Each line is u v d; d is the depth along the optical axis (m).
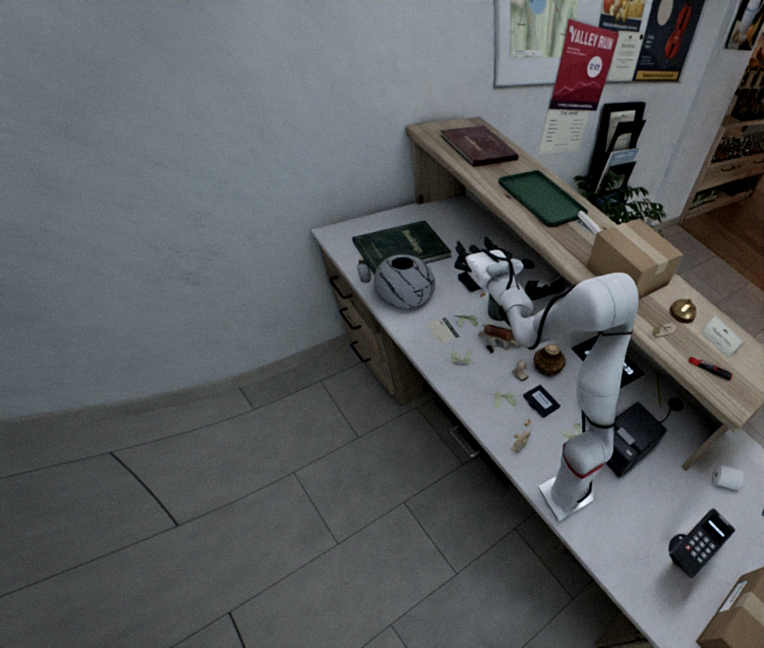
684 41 2.268
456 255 1.699
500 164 1.557
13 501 1.561
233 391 1.844
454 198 1.925
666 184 3.216
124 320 1.500
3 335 1.456
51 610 1.433
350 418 1.927
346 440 1.861
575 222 1.458
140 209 1.338
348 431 1.888
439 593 1.610
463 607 1.605
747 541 1.293
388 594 1.555
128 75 1.214
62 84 1.204
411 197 1.829
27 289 1.396
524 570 1.752
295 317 1.820
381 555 1.629
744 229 4.122
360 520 1.683
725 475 1.337
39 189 1.282
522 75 1.754
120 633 1.407
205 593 1.452
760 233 4.167
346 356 2.112
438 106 1.611
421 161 1.682
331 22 1.293
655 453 1.393
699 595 1.154
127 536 1.518
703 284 3.363
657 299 1.329
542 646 1.599
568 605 1.717
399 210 1.772
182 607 1.434
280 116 1.332
